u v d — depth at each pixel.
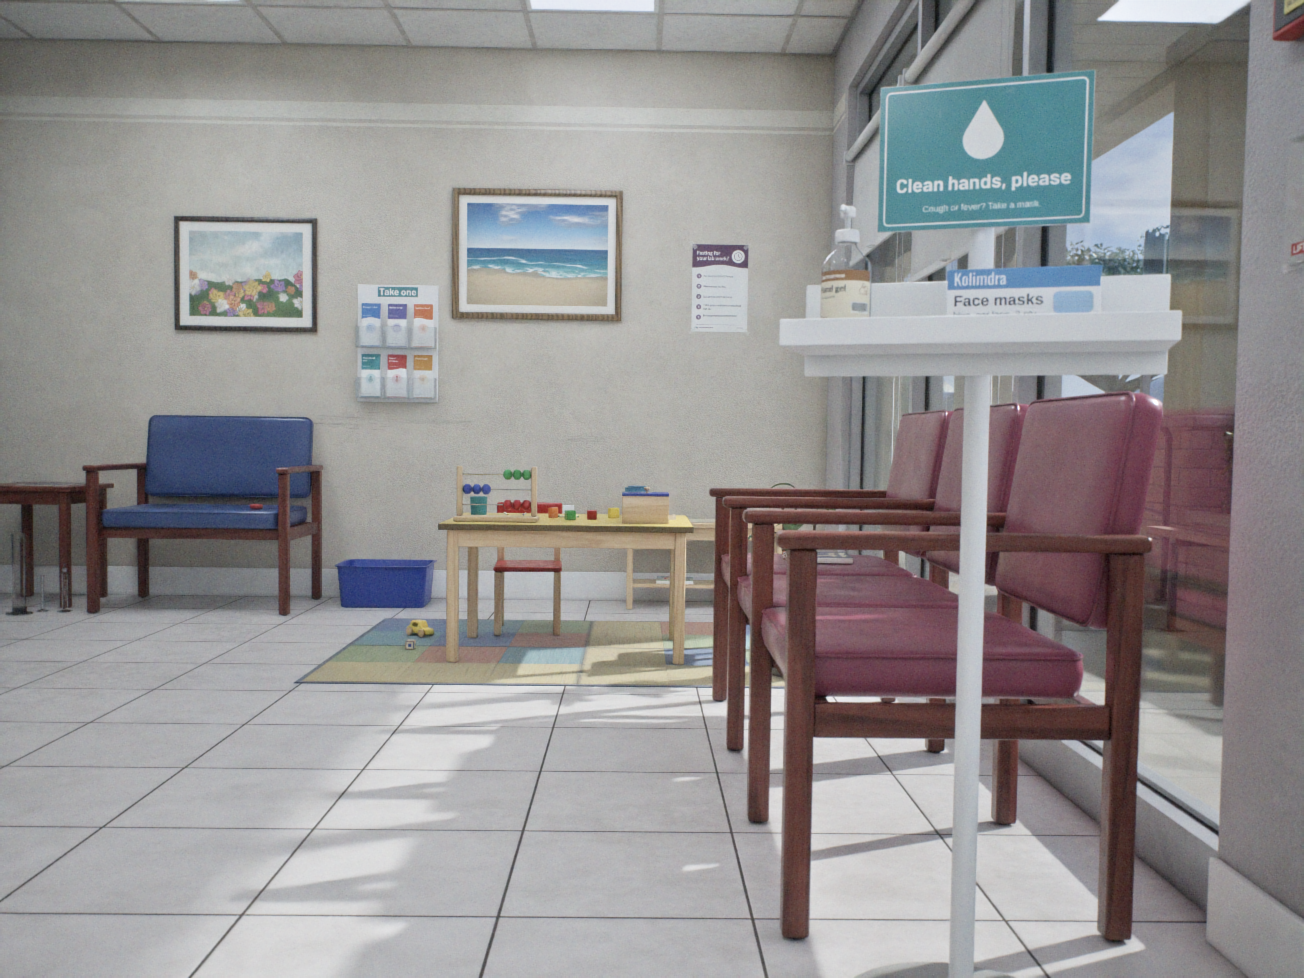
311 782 2.681
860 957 1.808
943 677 1.891
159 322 5.722
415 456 5.775
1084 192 1.527
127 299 5.714
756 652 2.412
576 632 4.793
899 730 1.856
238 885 2.062
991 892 2.079
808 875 1.857
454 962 1.771
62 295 5.708
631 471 5.795
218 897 2.007
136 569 5.767
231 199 5.698
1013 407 2.468
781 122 5.720
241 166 5.691
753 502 2.962
